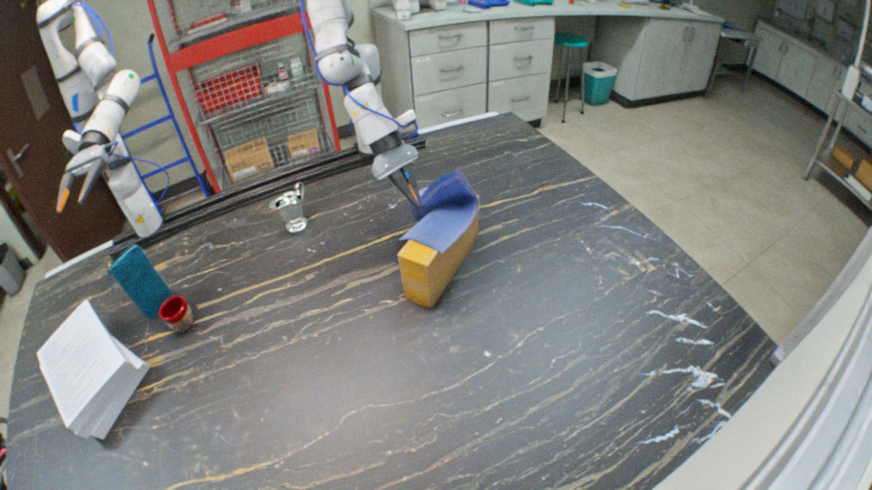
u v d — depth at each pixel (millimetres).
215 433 627
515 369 717
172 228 1015
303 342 772
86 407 550
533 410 658
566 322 783
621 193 2228
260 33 1627
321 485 572
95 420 575
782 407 269
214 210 1054
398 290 860
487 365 726
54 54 519
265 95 1972
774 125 3058
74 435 577
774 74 3855
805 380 268
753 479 85
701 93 3452
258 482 568
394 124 761
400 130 2565
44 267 1999
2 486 556
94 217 1834
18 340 1535
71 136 513
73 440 568
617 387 674
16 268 1823
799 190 2276
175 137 2175
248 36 1608
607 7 2283
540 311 806
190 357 742
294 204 954
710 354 699
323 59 683
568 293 835
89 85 648
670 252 905
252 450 609
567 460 589
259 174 2306
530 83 2422
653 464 563
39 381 657
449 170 1167
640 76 2776
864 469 58
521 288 850
